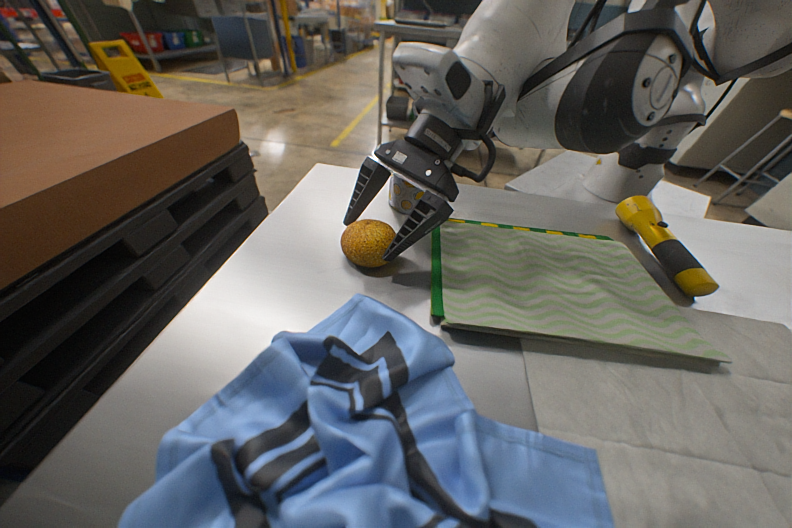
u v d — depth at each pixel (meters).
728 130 2.182
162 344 0.223
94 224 0.707
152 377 0.204
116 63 2.042
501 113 0.281
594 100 0.219
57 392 0.691
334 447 0.155
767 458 0.194
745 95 2.012
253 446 0.167
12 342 0.618
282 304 0.261
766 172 2.276
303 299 0.268
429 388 0.212
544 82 0.261
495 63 0.245
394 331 0.234
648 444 0.195
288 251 0.316
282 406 0.193
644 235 0.368
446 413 0.194
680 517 0.167
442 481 0.157
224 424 0.184
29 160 0.689
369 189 0.324
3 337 0.625
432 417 0.191
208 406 0.191
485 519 0.138
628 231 0.404
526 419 0.202
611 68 0.208
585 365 0.237
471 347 0.243
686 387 0.230
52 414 0.681
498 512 0.160
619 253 0.351
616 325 0.261
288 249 0.319
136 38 3.688
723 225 0.439
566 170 0.793
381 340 0.237
